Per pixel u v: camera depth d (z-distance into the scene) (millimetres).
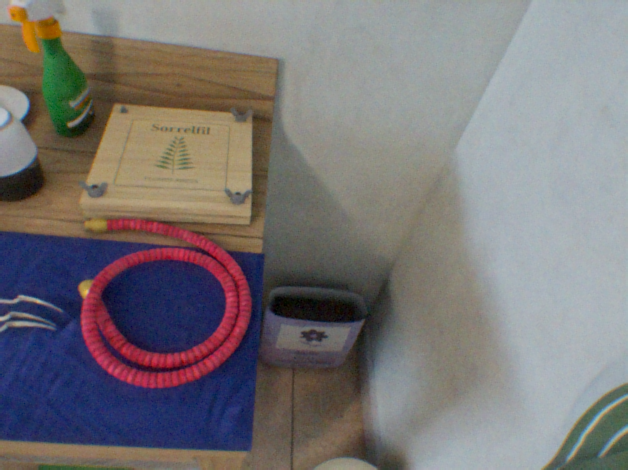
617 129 490
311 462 1258
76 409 449
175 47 720
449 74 780
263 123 819
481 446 710
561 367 546
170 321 531
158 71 746
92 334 474
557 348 557
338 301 1283
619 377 457
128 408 459
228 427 463
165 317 533
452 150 920
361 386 1417
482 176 792
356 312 1298
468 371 778
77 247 577
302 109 837
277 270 1269
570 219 555
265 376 1402
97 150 703
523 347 628
